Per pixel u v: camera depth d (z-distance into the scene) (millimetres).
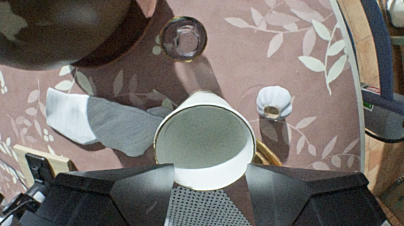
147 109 259
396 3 613
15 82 236
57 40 93
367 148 1160
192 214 338
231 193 317
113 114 244
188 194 317
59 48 101
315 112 259
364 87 589
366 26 811
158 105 257
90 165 299
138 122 237
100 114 245
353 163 294
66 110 249
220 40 225
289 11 204
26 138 281
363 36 841
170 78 243
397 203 1145
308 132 272
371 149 1166
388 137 448
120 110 241
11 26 57
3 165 318
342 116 257
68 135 267
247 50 229
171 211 334
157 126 240
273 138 276
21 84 238
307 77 239
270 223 71
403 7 563
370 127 540
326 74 234
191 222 345
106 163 296
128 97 252
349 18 808
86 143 272
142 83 245
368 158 1201
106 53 222
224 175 169
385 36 224
